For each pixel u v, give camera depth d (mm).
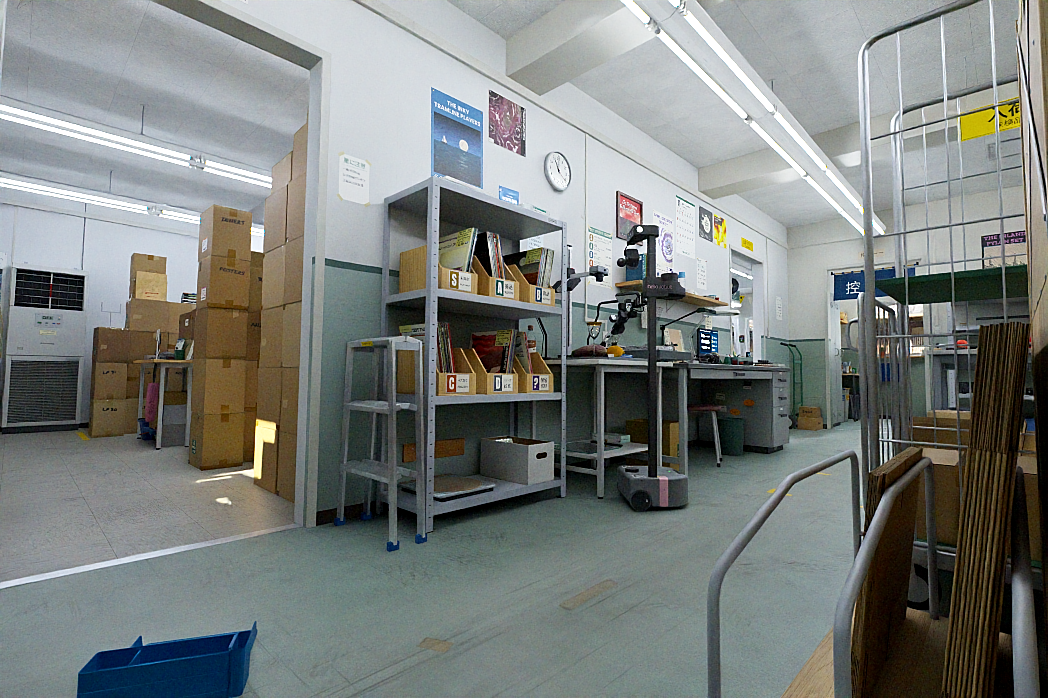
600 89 3583
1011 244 5290
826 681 1008
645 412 3964
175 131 4277
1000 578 670
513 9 2806
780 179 4573
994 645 670
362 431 2306
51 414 5282
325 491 2174
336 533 2042
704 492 2829
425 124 2616
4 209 5274
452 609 1394
